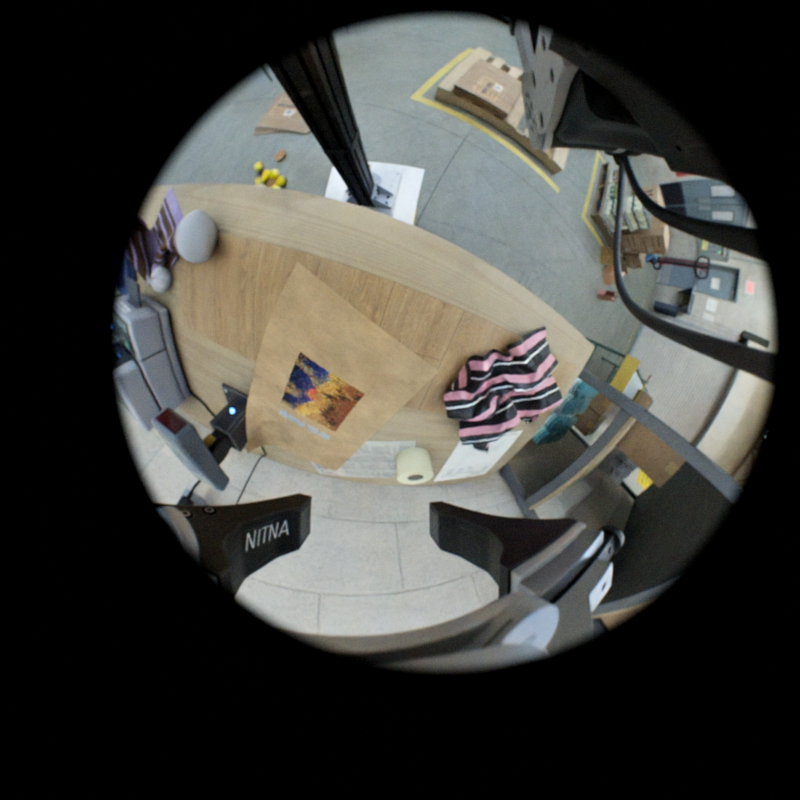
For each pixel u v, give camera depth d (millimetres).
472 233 969
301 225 130
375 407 258
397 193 437
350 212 143
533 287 1240
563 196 944
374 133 514
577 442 1068
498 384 261
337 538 194
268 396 196
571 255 1202
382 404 258
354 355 214
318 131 95
